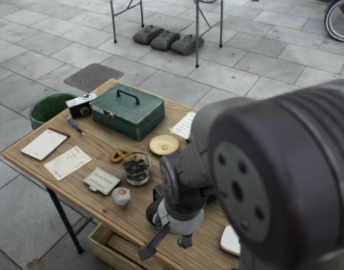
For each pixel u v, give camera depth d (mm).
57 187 1011
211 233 870
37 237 1685
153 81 2839
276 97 157
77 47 3415
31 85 2854
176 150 1122
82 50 3356
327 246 131
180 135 1182
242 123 140
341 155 127
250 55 3153
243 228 163
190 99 2608
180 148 1129
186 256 822
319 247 128
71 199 975
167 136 1161
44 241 1666
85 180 1012
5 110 2573
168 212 455
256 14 3967
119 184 1012
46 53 3328
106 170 1060
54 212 1803
